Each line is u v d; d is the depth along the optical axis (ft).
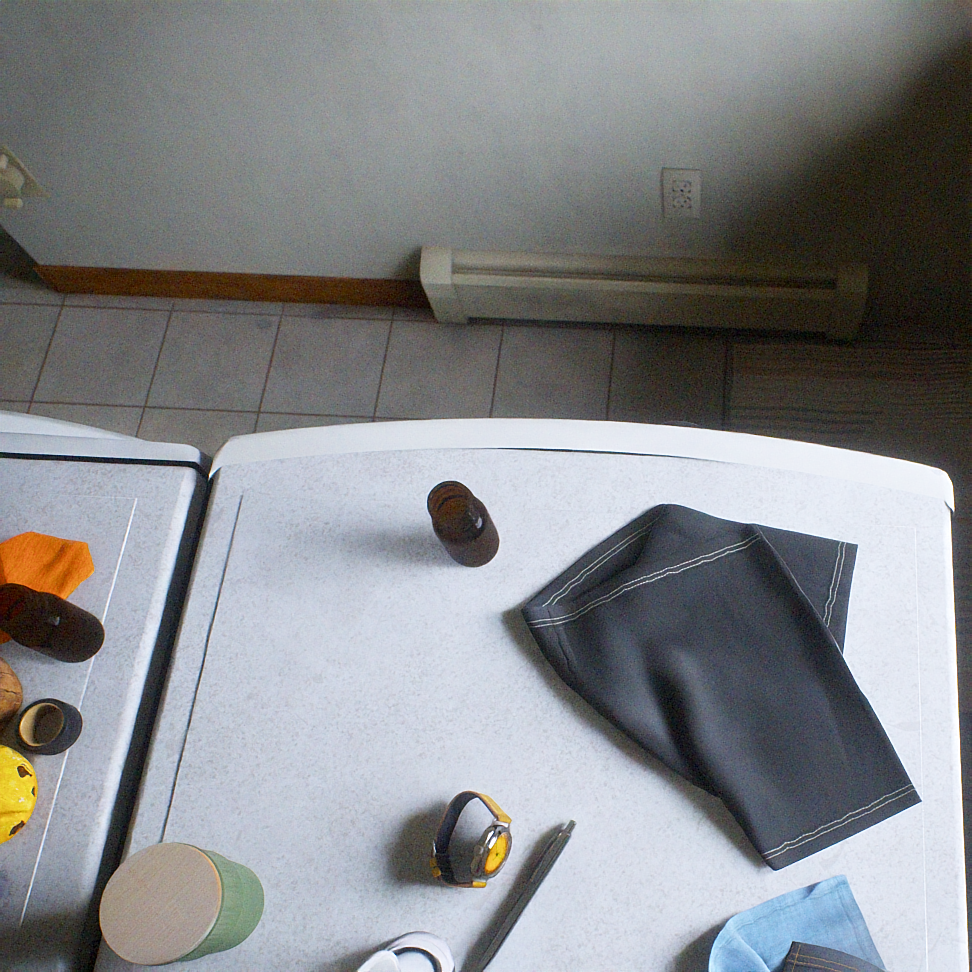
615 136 5.262
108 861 2.496
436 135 5.325
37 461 2.826
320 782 2.477
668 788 2.466
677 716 2.490
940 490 2.749
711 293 6.180
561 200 5.748
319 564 2.681
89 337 6.720
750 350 6.613
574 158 5.429
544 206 5.804
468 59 4.844
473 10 4.582
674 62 4.795
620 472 2.777
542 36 4.696
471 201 5.797
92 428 3.308
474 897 2.379
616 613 2.578
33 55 4.966
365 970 1.832
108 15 4.718
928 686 2.557
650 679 2.530
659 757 2.449
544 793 2.464
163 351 6.678
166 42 4.847
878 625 2.611
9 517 2.758
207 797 2.465
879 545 2.691
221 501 2.753
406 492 2.759
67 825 2.467
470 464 2.788
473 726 2.524
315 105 5.173
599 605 2.595
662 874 2.395
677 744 2.483
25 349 6.690
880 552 2.683
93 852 2.450
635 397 6.531
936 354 6.589
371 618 2.626
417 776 2.480
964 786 5.635
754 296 6.180
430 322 6.751
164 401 6.543
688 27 4.605
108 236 6.286
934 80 4.811
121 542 2.729
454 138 5.338
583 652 2.534
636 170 5.489
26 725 2.510
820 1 4.441
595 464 2.786
